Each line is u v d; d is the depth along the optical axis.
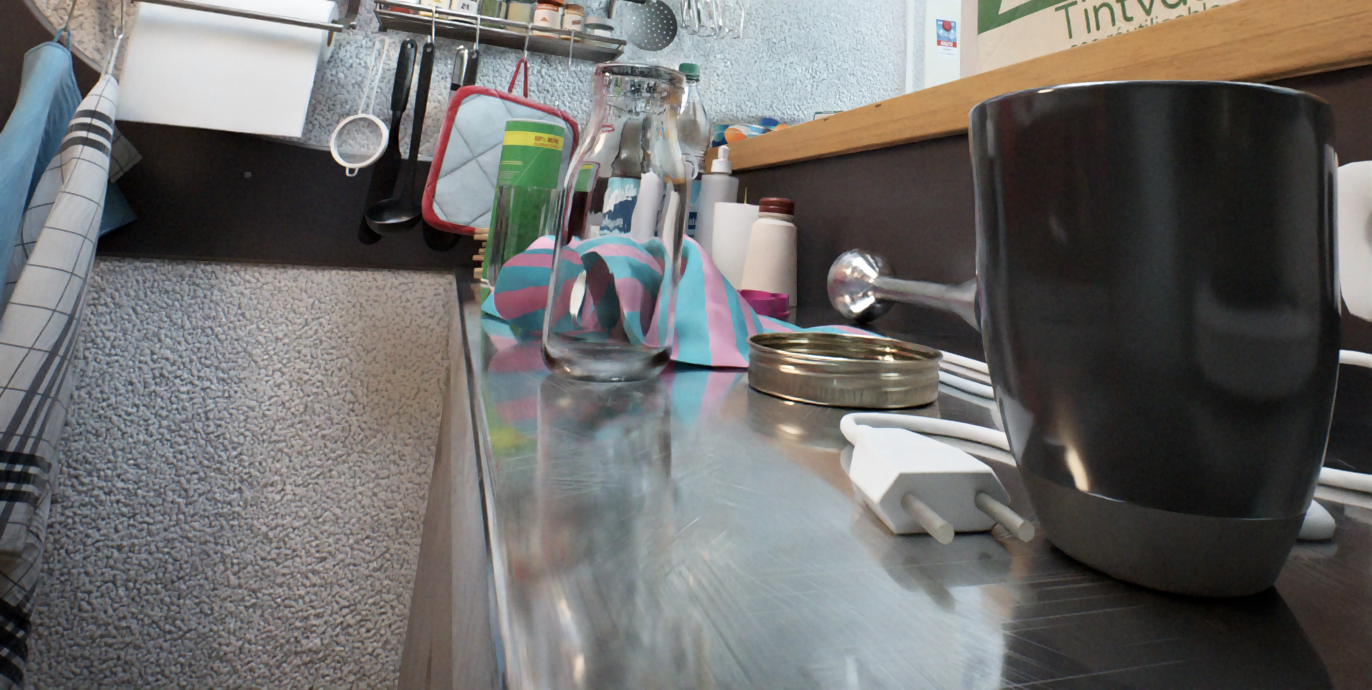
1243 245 0.141
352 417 1.046
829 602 0.131
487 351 0.367
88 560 0.908
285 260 1.041
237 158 1.038
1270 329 0.138
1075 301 0.149
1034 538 0.168
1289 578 0.156
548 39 1.150
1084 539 0.150
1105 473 0.144
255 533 0.979
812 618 0.125
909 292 0.564
